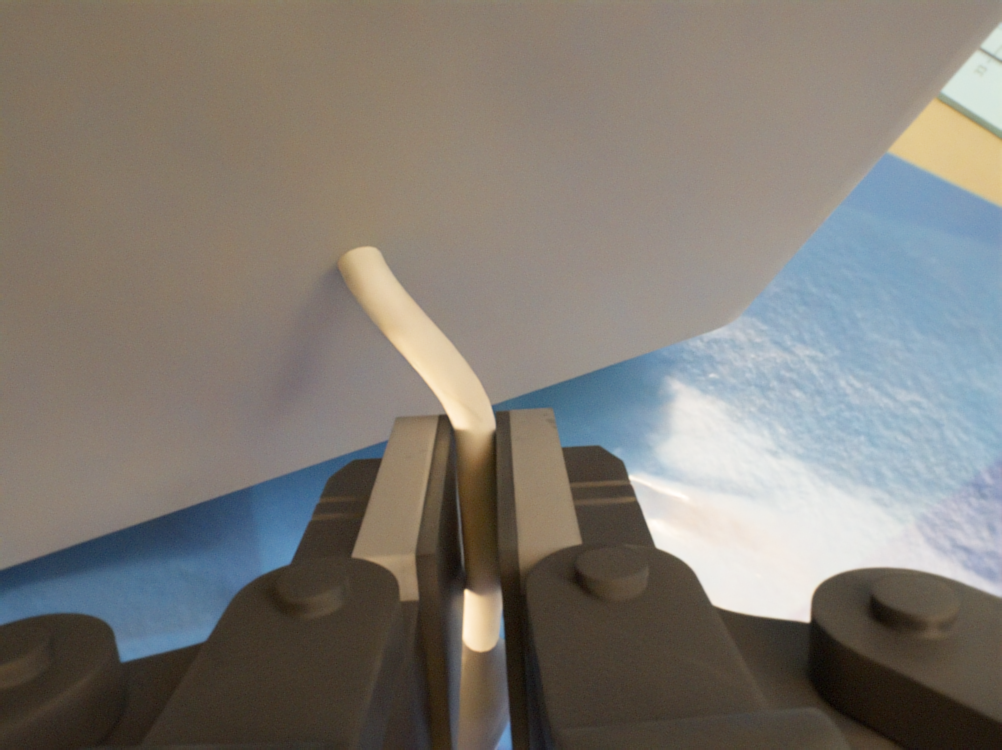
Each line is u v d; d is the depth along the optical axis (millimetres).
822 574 203
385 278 89
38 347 84
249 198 72
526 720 72
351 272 88
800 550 205
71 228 68
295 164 70
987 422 215
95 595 202
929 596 53
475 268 103
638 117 82
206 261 80
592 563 59
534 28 64
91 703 53
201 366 102
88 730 53
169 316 87
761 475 211
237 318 93
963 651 50
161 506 155
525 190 88
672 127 86
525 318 126
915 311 225
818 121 97
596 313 135
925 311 225
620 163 90
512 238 98
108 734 55
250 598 61
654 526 207
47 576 204
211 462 140
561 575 61
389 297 89
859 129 103
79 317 81
